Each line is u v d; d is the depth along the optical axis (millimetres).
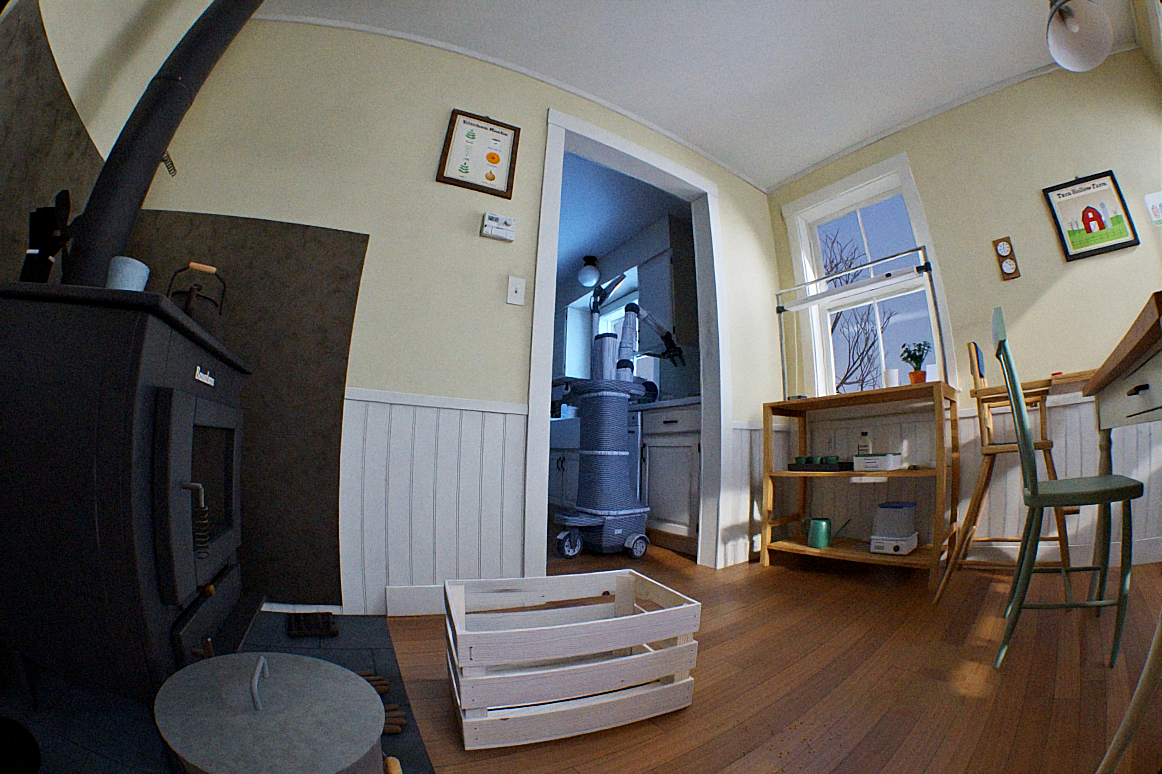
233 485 718
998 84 1086
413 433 1340
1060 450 1011
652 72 1745
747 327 2302
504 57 1655
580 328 4574
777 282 2548
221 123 1011
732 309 2251
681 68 1697
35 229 228
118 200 443
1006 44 828
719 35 1453
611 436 2301
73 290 266
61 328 263
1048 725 251
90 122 409
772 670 892
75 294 269
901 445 1769
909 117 1639
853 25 1188
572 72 1770
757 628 1187
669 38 1513
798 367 2396
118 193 438
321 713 289
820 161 2241
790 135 2069
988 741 330
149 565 340
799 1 1155
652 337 3190
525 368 1579
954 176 1480
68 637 188
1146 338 203
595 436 2332
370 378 1286
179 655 350
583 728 665
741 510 2104
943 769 330
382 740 552
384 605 1198
